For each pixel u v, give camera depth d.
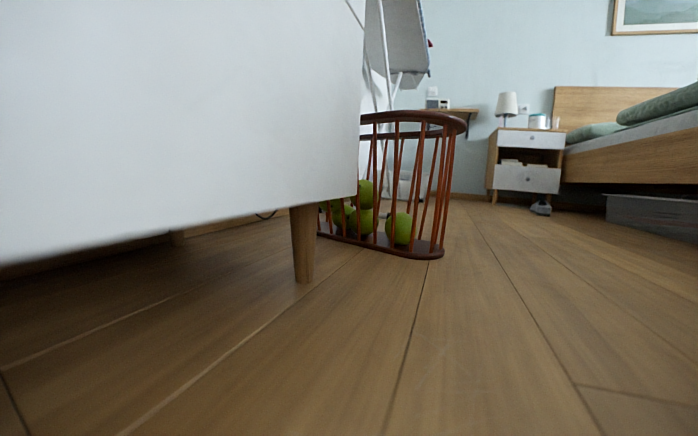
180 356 0.173
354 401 0.150
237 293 0.287
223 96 0.122
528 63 1.669
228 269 0.358
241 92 0.133
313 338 0.215
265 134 0.158
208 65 0.110
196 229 0.528
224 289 0.294
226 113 0.126
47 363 0.144
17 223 0.056
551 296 0.302
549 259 0.466
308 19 0.182
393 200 0.447
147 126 0.088
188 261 0.375
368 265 0.413
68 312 0.205
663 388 0.145
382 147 1.301
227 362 0.174
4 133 0.052
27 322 0.181
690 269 0.407
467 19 1.766
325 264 0.408
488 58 1.769
